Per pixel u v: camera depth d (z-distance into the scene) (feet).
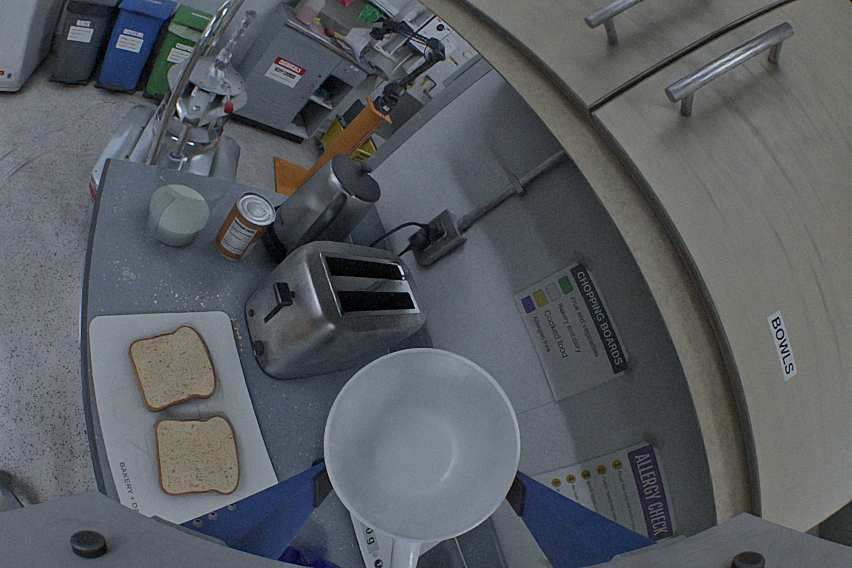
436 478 0.654
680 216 0.559
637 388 1.466
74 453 2.307
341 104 8.737
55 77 2.877
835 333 0.269
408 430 0.700
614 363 1.554
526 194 1.888
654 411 1.392
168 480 1.015
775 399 0.390
